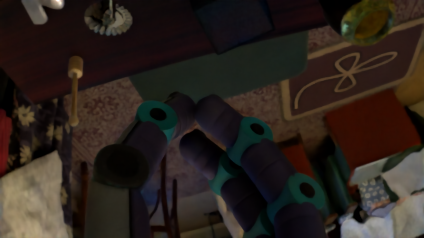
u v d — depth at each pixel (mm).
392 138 1764
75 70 426
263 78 871
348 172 1801
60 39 408
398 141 1752
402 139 1756
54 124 1068
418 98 2150
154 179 2220
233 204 122
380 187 1914
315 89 1728
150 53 470
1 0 334
